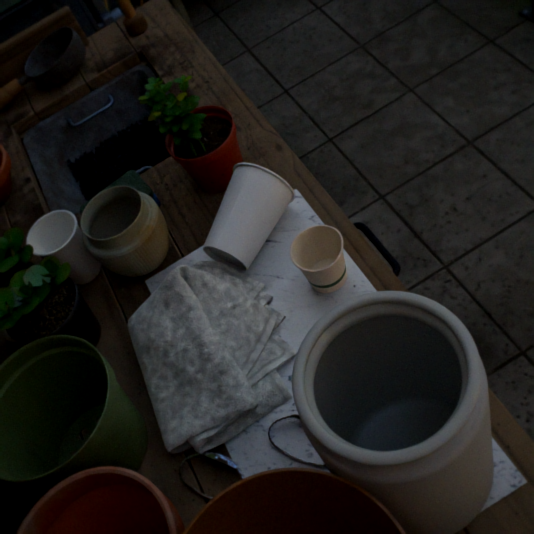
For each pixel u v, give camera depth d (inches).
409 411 26.32
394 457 17.19
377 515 19.93
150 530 25.86
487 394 18.59
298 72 93.02
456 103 81.59
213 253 32.90
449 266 69.86
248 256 31.34
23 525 22.77
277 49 97.06
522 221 70.15
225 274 31.83
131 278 34.66
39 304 28.73
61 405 29.99
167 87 32.58
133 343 30.66
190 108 31.86
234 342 29.03
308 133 86.14
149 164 44.43
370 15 95.22
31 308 27.98
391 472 17.95
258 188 31.41
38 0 51.79
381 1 96.20
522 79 80.61
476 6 89.89
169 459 28.57
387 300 19.78
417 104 83.38
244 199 31.32
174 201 36.79
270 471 19.94
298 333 29.94
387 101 85.14
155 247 32.36
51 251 34.87
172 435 27.95
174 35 45.22
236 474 27.34
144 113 47.15
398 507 20.03
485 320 65.44
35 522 23.09
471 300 67.02
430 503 19.86
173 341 29.03
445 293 68.27
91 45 47.53
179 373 28.68
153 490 22.08
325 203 33.62
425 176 77.02
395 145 80.82
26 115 45.22
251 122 38.39
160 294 29.99
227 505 20.56
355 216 76.82
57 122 45.59
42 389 28.97
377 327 21.75
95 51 46.97
